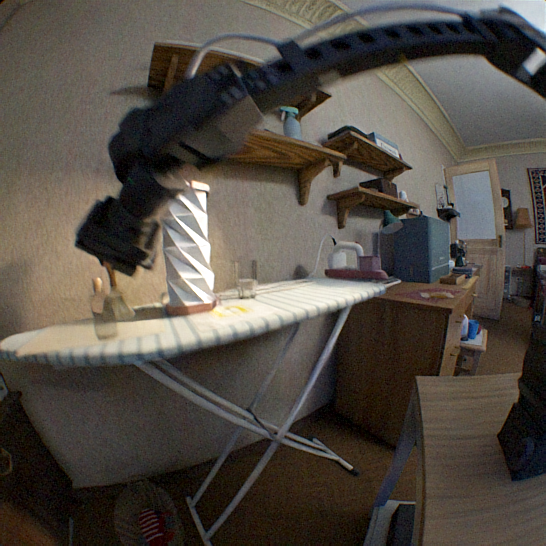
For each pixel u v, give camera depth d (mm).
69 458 438
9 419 244
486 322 1888
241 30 671
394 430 799
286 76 129
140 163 166
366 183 1077
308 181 877
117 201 182
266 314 399
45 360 216
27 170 357
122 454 573
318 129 979
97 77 414
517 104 987
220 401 551
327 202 1037
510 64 67
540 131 1136
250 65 536
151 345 275
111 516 386
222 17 600
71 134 426
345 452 832
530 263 2117
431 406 288
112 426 564
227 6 591
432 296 723
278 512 549
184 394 409
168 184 177
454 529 75
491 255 1887
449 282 921
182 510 524
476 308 2128
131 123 139
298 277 969
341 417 1092
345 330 1040
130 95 508
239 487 677
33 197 391
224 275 785
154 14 425
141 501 478
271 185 859
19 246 381
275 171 864
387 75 1361
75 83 371
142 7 375
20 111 267
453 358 787
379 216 1305
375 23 807
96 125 470
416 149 1710
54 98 341
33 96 280
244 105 138
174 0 438
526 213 1916
